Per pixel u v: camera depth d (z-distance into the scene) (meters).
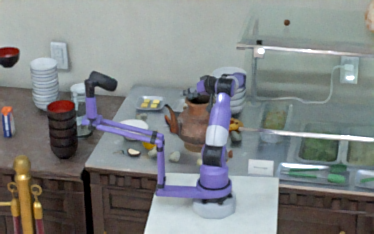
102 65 4.100
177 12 3.906
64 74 4.163
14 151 3.721
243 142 3.638
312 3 3.759
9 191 3.709
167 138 3.675
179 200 3.220
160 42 3.987
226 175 3.091
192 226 3.079
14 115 3.997
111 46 4.047
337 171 3.417
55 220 3.729
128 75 4.094
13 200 3.443
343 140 3.625
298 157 3.515
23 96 4.159
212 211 3.101
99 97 4.139
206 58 3.974
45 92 3.952
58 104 3.634
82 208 3.670
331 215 3.412
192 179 3.341
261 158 3.526
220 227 3.071
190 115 3.533
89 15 4.002
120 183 3.543
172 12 3.911
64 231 3.742
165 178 3.132
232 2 3.832
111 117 3.968
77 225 3.715
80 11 4.002
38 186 3.395
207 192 3.086
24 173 3.361
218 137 3.054
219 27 3.896
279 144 3.619
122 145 3.630
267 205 3.184
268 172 3.414
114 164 3.503
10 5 4.063
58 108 3.637
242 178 3.342
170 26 3.942
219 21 3.883
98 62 4.097
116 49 4.048
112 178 3.554
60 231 3.747
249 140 3.651
